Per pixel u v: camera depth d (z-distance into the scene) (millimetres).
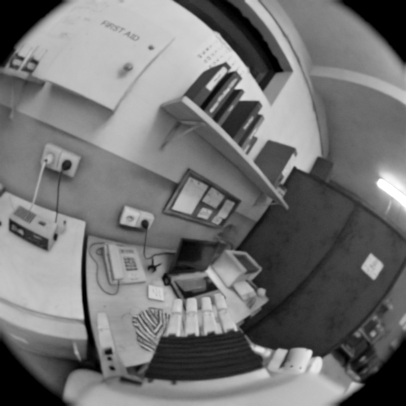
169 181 747
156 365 51
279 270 1177
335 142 1614
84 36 137
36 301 153
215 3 329
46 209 428
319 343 593
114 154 537
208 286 822
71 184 481
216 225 1116
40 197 401
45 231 307
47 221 340
